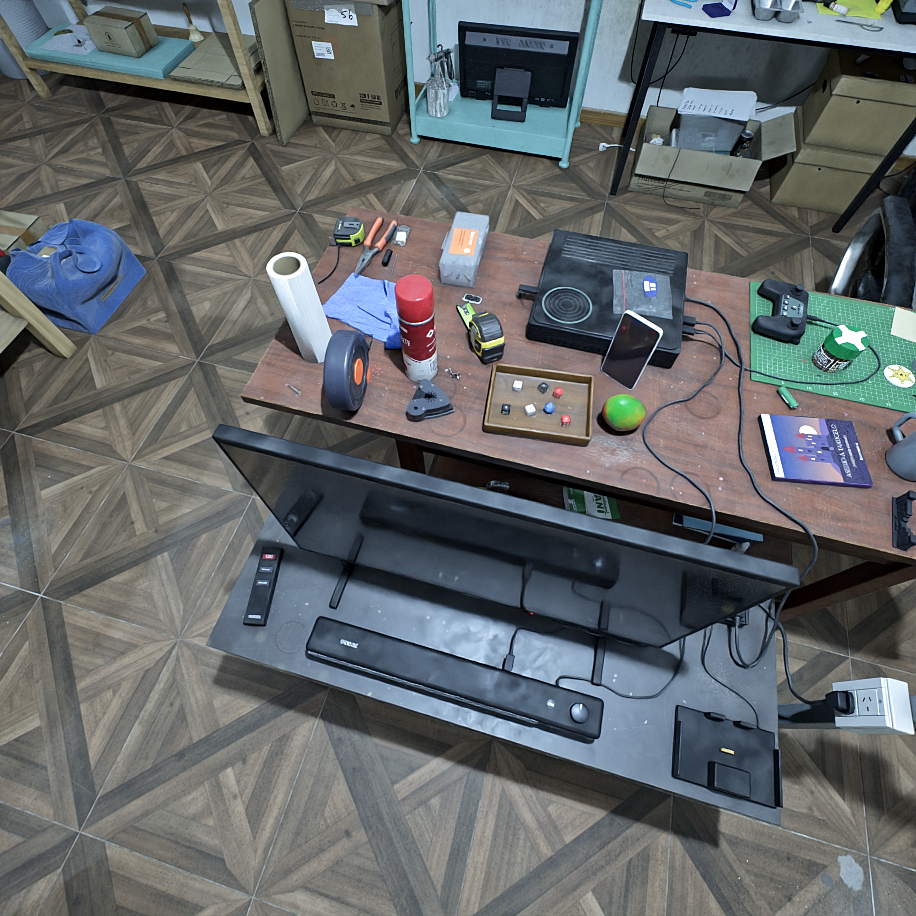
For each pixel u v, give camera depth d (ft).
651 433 3.120
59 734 4.442
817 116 7.082
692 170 7.580
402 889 3.937
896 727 2.506
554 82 8.040
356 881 3.960
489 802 4.210
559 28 8.110
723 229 7.732
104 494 5.561
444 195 8.118
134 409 6.106
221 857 4.030
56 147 8.736
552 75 7.942
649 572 2.073
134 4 9.544
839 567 5.183
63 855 4.034
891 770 4.326
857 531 2.813
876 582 3.372
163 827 4.123
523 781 4.281
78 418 6.041
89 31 8.546
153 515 5.442
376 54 7.845
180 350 6.552
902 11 5.831
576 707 2.876
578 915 3.864
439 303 3.648
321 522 2.705
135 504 5.504
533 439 3.092
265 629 3.306
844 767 4.336
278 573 3.480
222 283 7.145
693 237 7.641
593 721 2.878
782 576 1.833
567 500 4.632
